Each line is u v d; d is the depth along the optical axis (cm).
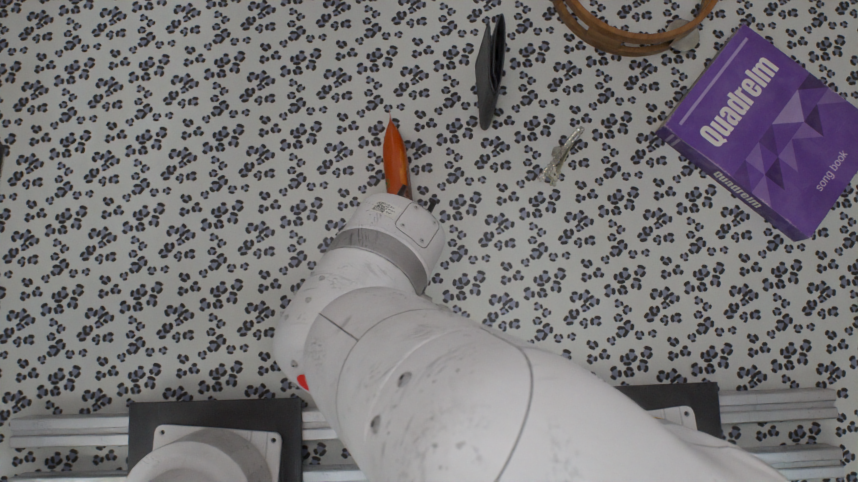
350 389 23.1
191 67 69.1
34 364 64.3
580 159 67.6
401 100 68.5
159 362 64.4
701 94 65.7
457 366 18.0
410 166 67.4
